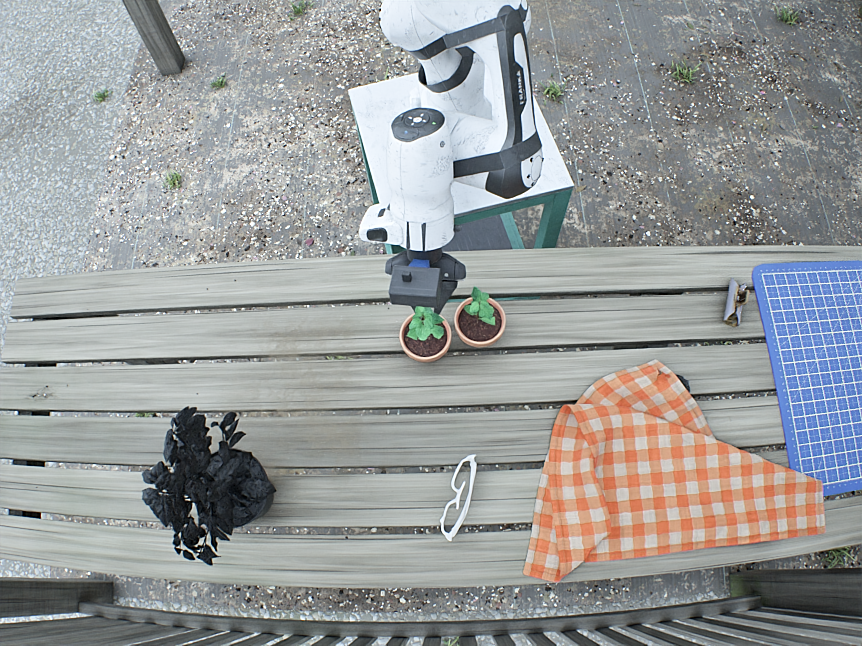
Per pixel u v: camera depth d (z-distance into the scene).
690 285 1.123
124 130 2.266
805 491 0.974
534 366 1.087
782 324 1.085
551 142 1.308
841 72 2.224
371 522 1.012
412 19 0.973
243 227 2.078
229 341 1.130
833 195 2.023
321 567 0.990
